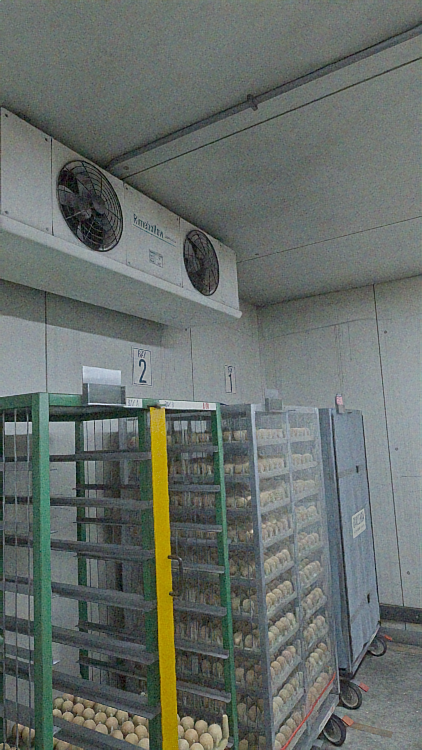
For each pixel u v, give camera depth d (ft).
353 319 11.426
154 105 4.795
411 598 10.352
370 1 3.749
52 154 5.003
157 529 4.042
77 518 6.119
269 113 5.008
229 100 4.781
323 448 8.466
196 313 7.795
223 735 4.807
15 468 3.412
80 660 5.908
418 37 4.124
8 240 4.634
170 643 4.032
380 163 6.077
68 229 5.086
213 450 5.182
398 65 4.433
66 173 5.641
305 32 4.010
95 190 5.810
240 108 4.804
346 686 8.094
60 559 6.450
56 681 4.525
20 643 5.818
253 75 4.462
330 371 11.617
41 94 4.562
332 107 4.966
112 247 5.632
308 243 8.570
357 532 9.095
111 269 5.591
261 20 3.870
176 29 3.913
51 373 6.648
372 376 11.107
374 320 11.176
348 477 9.051
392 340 10.940
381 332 11.076
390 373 10.910
